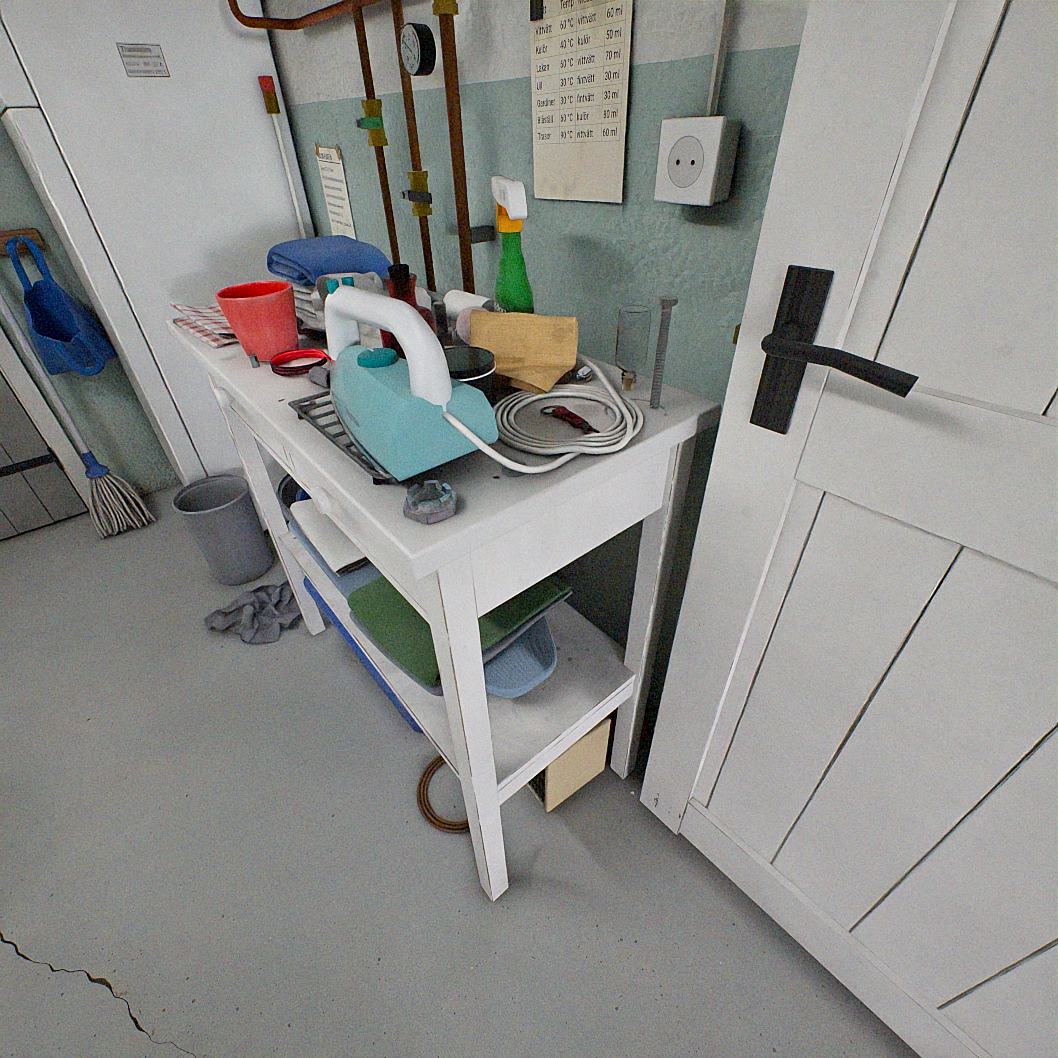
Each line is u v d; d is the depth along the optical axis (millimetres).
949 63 366
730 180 631
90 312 1816
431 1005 887
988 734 538
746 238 654
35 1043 864
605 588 1193
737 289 689
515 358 749
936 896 671
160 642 1539
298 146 1476
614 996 888
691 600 755
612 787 1166
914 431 460
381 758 1236
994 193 376
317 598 1320
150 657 1496
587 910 986
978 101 363
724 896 997
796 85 421
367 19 1035
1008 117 356
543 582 996
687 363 792
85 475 2000
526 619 924
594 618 1280
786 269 483
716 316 725
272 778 1205
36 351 1751
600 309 880
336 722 1314
